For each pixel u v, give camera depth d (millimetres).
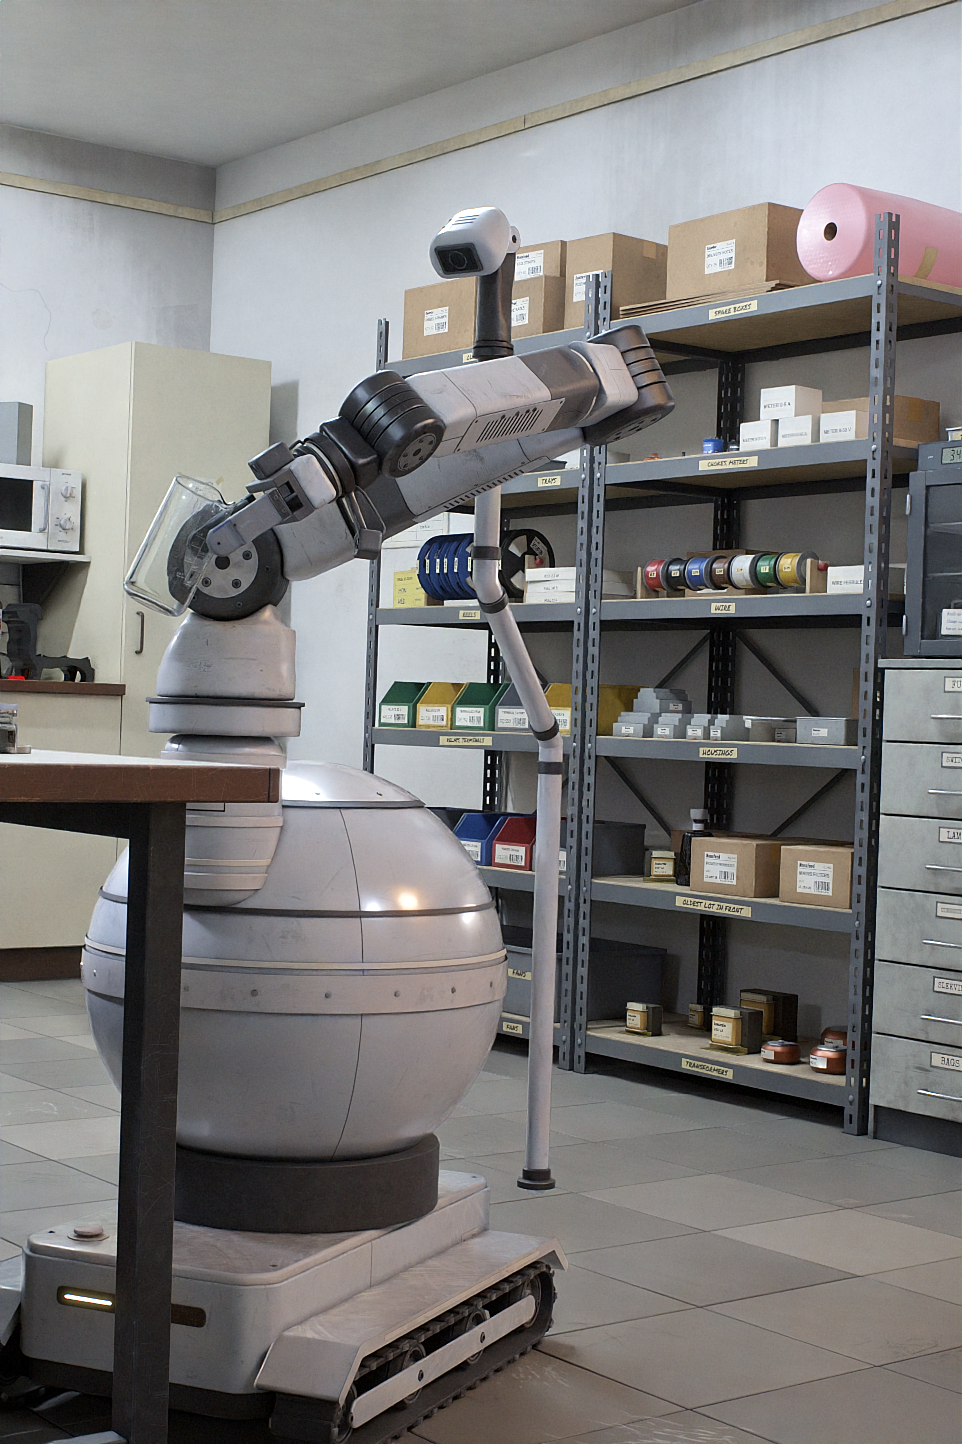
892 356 4514
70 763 1924
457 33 5977
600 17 5798
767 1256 3453
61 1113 4461
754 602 4782
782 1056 4779
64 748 6590
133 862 2050
